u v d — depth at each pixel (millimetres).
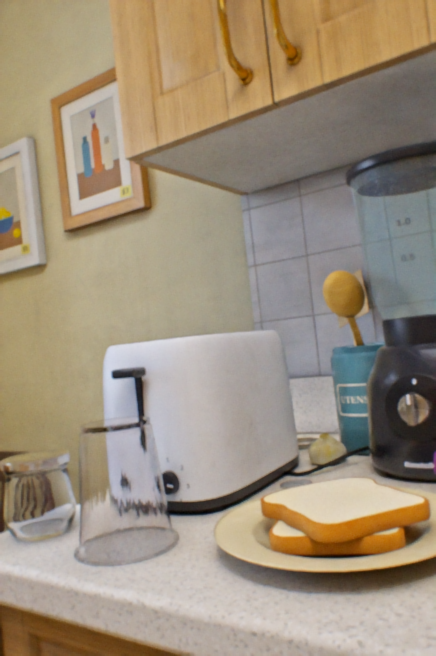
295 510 441
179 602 390
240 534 465
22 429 1506
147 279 1239
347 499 456
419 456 608
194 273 1166
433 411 599
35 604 472
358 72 626
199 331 1164
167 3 771
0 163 1484
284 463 706
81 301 1360
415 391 609
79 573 460
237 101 712
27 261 1432
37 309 1454
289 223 1030
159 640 395
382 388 643
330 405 983
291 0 665
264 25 688
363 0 625
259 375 678
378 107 729
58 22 1372
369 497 455
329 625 336
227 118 721
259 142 810
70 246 1375
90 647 496
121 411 623
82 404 1371
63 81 1369
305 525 420
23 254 1446
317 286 1003
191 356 591
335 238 981
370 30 614
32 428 1482
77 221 1323
